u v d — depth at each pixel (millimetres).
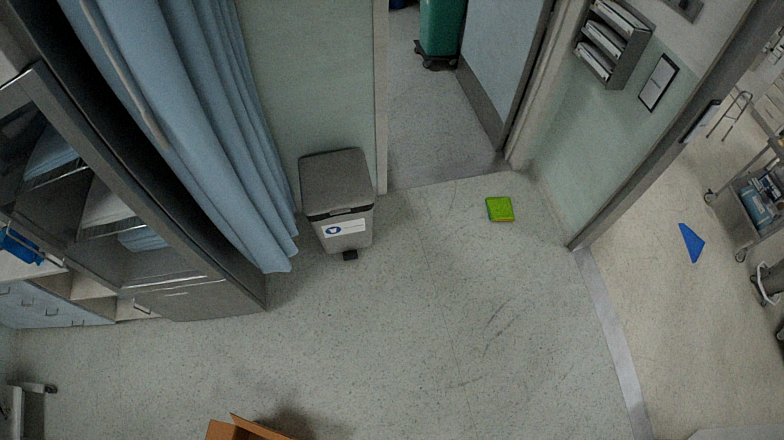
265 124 1169
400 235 1876
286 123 1369
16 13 229
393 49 2871
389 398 1410
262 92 1194
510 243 1850
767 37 481
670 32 795
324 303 1663
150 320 1537
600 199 1482
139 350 1430
